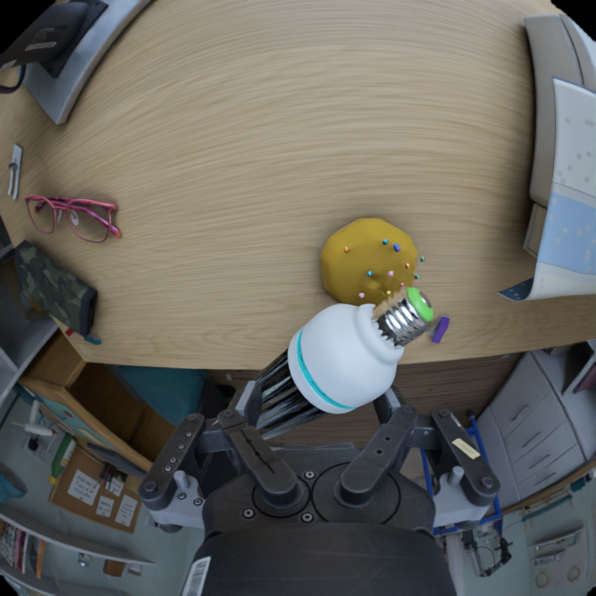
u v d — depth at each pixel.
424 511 0.061
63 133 0.121
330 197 0.167
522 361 1.224
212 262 0.206
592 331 0.222
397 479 0.077
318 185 0.162
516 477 1.082
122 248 0.198
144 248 0.198
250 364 0.287
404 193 0.160
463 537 1.049
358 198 0.166
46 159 0.133
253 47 0.101
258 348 0.269
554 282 0.110
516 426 1.208
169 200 0.171
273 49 0.102
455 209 0.161
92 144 0.134
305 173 0.157
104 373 1.104
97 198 0.165
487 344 0.247
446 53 0.090
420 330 0.108
